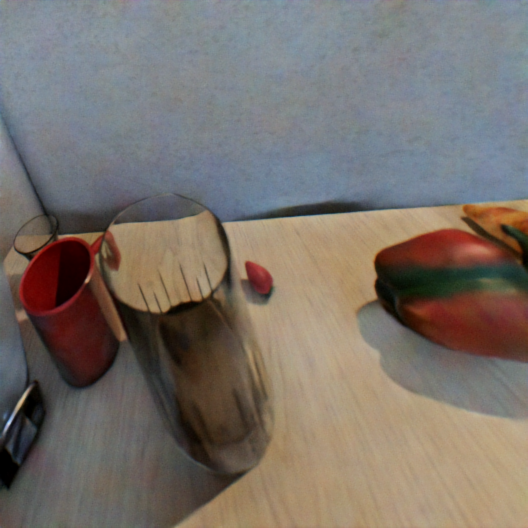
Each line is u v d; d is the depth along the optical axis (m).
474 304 0.175
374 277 0.253
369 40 0.367
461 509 0.145
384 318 0.224
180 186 0.499
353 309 0.236
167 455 0.194
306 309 0.246
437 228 0.274
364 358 0.207
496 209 0.252
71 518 0.182
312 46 0.385
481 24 0.335
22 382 0.221
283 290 0.266
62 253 0.302
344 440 0.176
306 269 0.277
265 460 0.179
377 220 0.300
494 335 0.168
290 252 0.298
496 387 0.177
